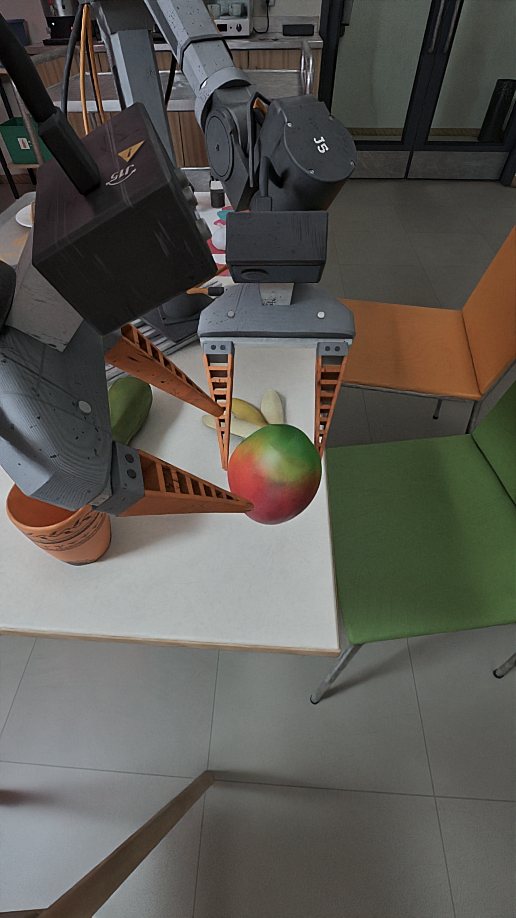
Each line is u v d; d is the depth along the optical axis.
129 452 0.172
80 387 0.158
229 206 1.061
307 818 0.839
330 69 2.902
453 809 0.844
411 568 0.705
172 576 0.411
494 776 0.877
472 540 0.737
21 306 0.140
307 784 0.875
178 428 0.544
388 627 0.642
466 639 1.061
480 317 1.085
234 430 0.514
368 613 0.656
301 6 2.602
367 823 0.832
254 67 2.406
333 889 0.771
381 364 1.070
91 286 0.120
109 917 0.751
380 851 0.805
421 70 2.873
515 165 3.184
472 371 1.047
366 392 1.689
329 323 0.326
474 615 0.651
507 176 3.252
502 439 0.809
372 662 1.030
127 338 0.238
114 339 0.220
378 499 0.798
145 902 0.763
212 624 0.380
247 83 0.340
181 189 0.127
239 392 0.589
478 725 0.939
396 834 0.820
